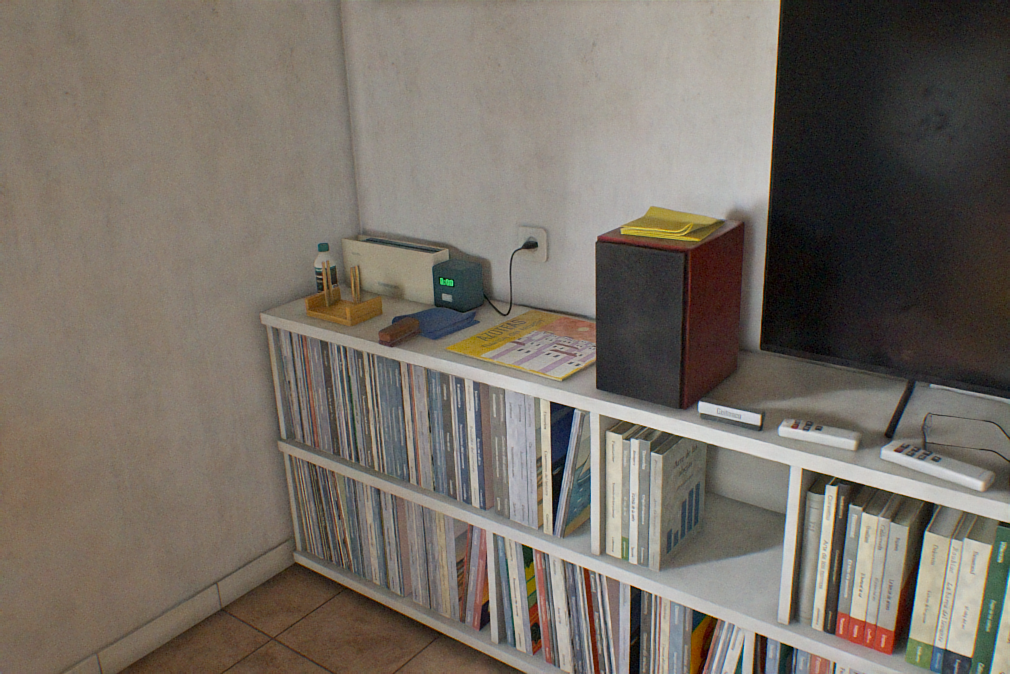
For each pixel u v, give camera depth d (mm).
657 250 1575
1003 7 1353
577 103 2028
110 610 2135
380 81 2363
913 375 1602
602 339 1702
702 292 1620
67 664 2067
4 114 1746
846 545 1542
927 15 1419
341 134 2450
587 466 1900
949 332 1542
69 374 1950
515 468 1957
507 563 2071
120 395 2058
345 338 2129
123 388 2061
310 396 2322
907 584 1558
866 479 1450
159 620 2240
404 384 2091
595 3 1928
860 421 1601
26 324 1856
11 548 1913
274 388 2421
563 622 2010
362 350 2105
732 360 1794
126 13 1907
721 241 1648
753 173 1830
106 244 1966
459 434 2030
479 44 2140
